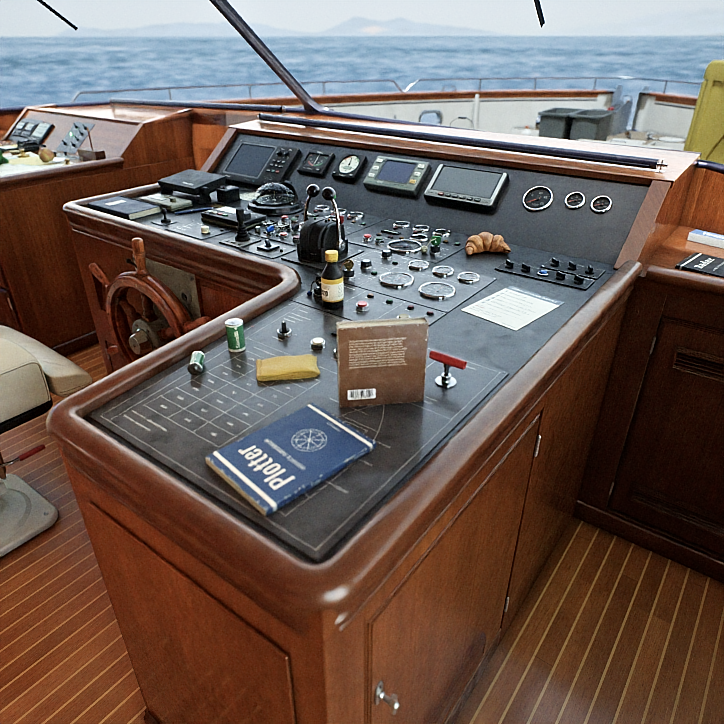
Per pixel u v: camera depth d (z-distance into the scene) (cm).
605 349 152.7
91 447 83.3
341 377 93.0
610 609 166.2
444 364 100.7
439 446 87.2
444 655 111.4
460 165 192.7
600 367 154.7
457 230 182.0
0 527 186.9
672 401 162.5
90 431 86.4
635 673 149.5
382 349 91.4
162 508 73.6
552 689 145.9
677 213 183.5
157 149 306.3
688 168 170.5
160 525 78.9
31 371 162.4
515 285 143.5
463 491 88.4
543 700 143.5
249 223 184.7
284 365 105.1
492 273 150.8
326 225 154.9
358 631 72.3
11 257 263.1
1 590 172.1
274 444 85.3
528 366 103.2
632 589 172.2
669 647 155.9
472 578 111.0
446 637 108.5
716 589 172.2
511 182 181.4
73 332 298.9
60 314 290.3
